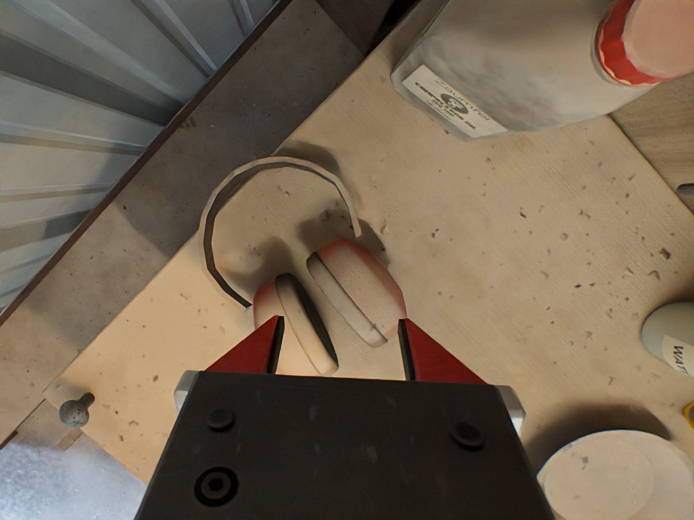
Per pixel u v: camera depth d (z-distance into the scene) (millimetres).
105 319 1047
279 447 89
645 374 438
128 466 502
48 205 719
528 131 289
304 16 872
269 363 147
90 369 477
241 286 445
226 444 90
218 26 692
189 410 99
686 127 337
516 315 433
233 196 426
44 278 1034
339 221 424
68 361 1079
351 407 97
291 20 875
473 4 246
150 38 554
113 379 478
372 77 393
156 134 870
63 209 788
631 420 450
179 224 983
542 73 216
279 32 881
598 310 427
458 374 130
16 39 423
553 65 210
